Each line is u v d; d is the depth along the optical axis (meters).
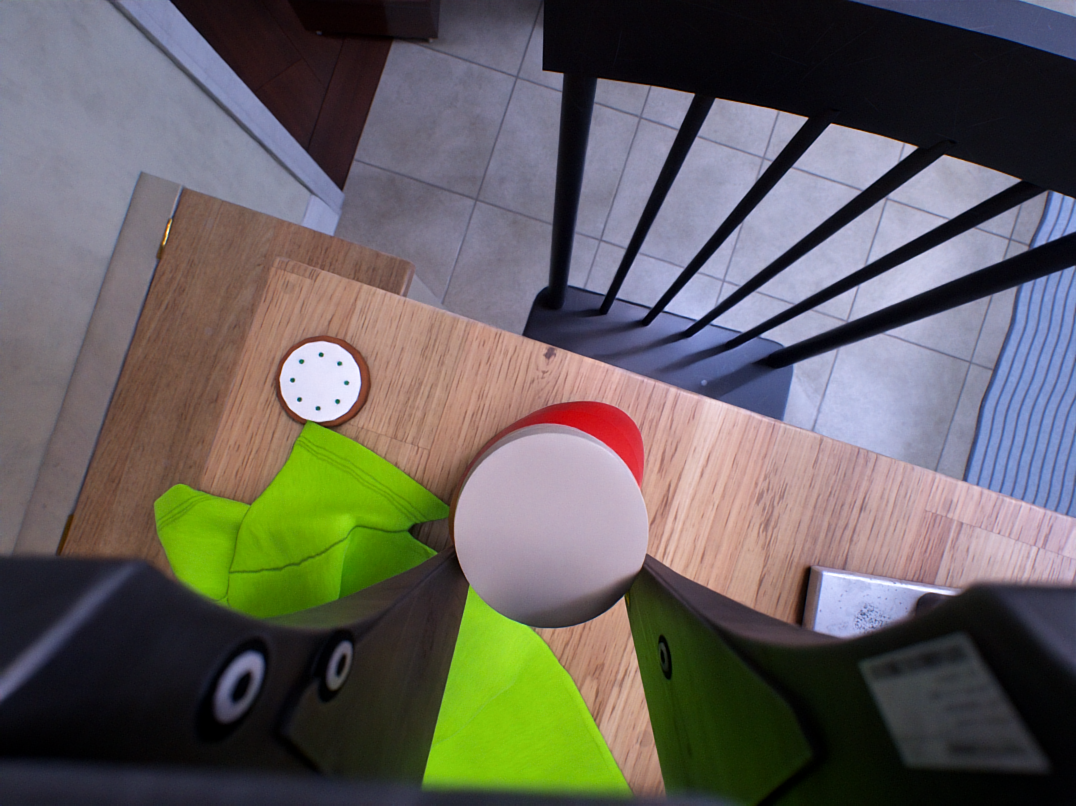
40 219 0.492
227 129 0.686
